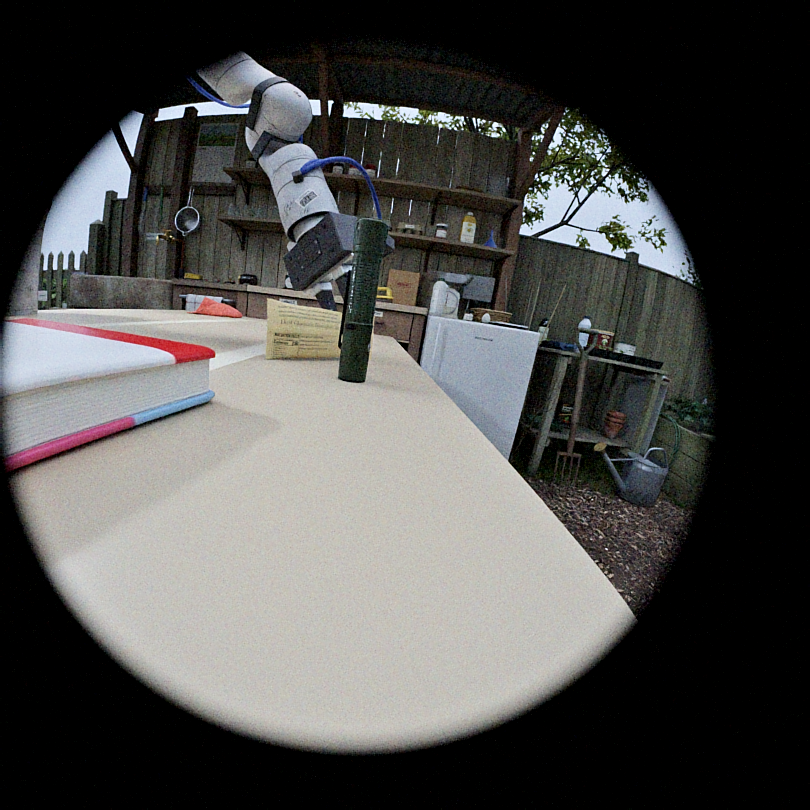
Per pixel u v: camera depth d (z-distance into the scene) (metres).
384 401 0.225
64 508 0.070
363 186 1.820
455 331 1.493
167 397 0.139
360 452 0.134
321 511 0.090
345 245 0.350
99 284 1.608
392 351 0.624
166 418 0.140
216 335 0.491
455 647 0.053
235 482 0.098
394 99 1.770
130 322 0.535
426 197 1.852
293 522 0.084
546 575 0.074
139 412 0.125
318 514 0.089
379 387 0.270
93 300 1.635
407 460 0.132
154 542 0.068
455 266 2.006
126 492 0.083
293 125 0.369
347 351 0.268
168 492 0.087
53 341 0.123
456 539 0.085
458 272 2.013
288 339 0.336
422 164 1.873
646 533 1.346
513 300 2.132
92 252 2.154
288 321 0.330
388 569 0.072
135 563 0.061
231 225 1.950
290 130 0.375
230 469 0.106
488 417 1.578
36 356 0.094
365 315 0.262
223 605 0.056
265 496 0.094
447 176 1.880
